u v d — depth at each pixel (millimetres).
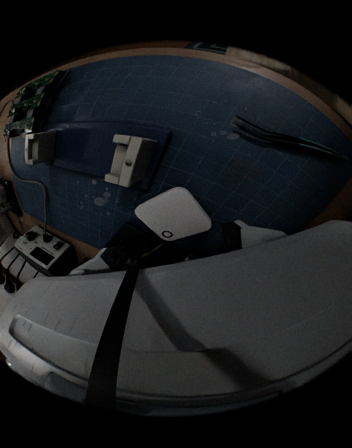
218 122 72
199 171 108
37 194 169
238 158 92
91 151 100
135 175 90
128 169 80
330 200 84
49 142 85
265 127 64
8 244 331
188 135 86
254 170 95
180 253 194
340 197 77
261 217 126
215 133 80
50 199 171
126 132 84
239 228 78
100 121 77
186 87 50
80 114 74
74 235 227
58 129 80
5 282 209
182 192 116
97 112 74
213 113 67
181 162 105
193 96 57
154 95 60
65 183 143
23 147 101
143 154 80
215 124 74
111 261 92
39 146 77
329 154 51
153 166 105
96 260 86
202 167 105
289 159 77
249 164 93
